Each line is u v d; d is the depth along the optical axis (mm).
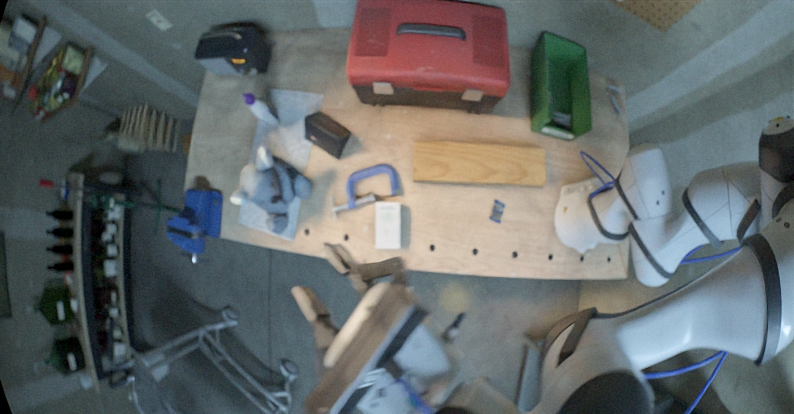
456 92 655
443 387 199
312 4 682
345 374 180
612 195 501
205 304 1586
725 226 232
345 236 749
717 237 255
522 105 775
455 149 727
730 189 218
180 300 1584
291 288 1602
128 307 1393
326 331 252
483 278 1611
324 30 790
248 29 633
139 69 836
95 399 866
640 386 123
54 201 733
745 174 191
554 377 185
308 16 735
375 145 766
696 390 512
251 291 1598
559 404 150
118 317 1318
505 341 1585
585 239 644
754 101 352
